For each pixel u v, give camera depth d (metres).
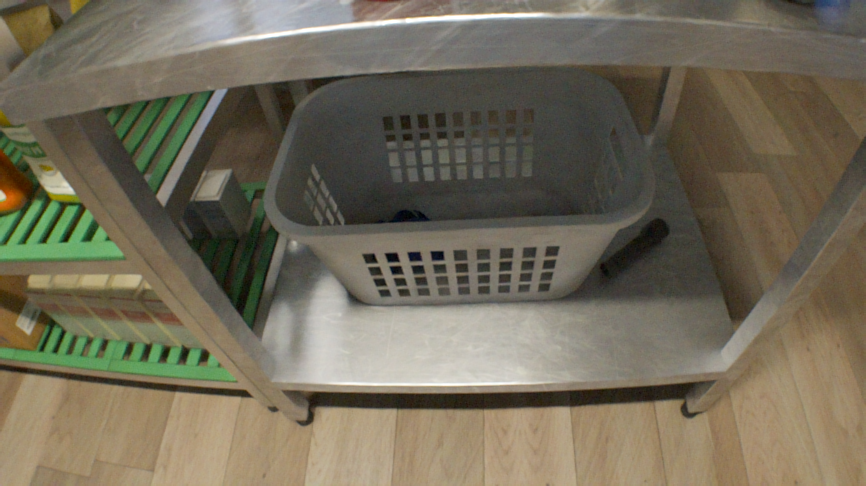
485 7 0.306
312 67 0.330
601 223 0.634
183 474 0.940
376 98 0.918
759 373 0.977
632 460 0.900
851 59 0.291
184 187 0.709
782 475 0.828
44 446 0.977
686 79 1.702
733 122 1.529
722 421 0.923
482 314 0.873
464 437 0.967
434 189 1.059
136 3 0.404
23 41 0.722
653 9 0.296
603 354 0.802
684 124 1.533
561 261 0.753
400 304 0.892
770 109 1.569
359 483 0.920
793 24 0.285
